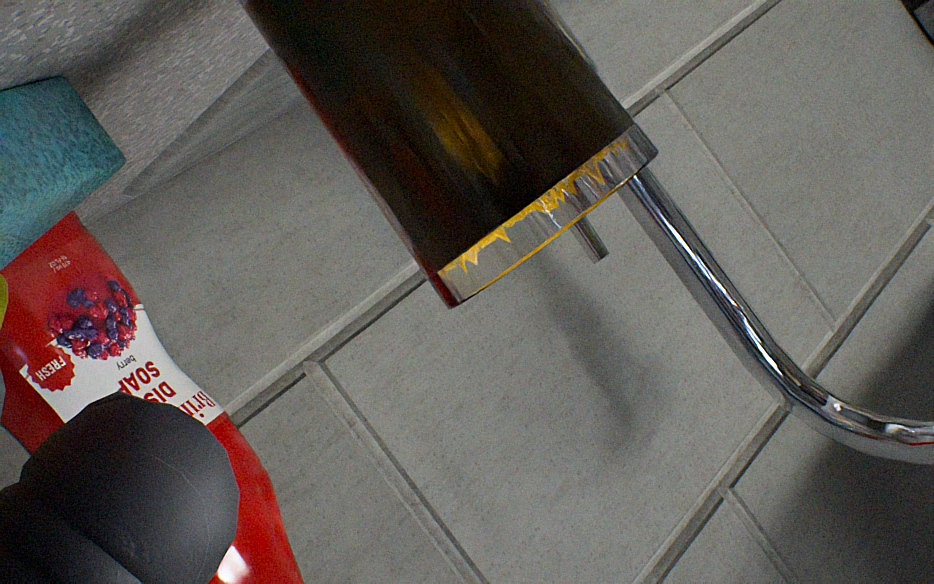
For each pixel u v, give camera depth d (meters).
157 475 0.106
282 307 0.811
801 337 1.092
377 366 0.835
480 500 0.839
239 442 0.631
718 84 1.167
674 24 1.164
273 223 0.832
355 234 0.866
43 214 0.442
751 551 0.959
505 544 0.837
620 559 0.886
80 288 0.608
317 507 0.771
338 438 0.798
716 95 1.159
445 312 0.885
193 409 0.621
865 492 1.059
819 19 1.308
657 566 0.909
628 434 0.936
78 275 0.611
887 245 1.218
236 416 0.769
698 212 1.080
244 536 0.610
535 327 0.926
